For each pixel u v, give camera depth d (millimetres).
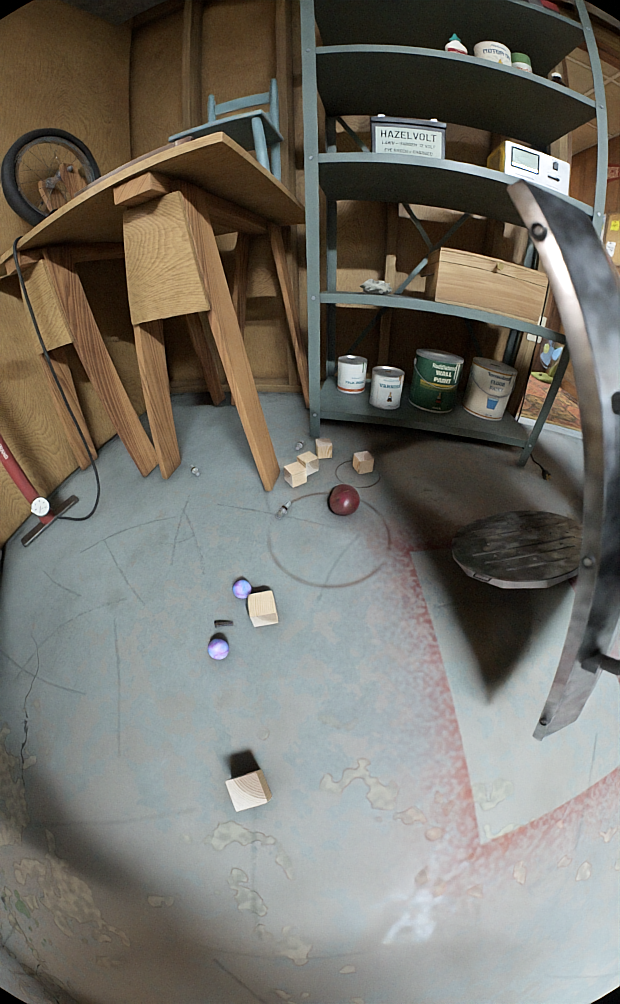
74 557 577
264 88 366
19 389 570
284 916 126
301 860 197
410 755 305
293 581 546
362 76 212
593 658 174
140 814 222
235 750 318
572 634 180
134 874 143
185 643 445
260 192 412
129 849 174
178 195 281
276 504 711
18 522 637
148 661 413
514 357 931
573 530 423
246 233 694
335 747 323
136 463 776
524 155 251
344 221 787
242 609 500
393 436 959
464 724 327
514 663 386
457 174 347
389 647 440
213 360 1222
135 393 1112
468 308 571
